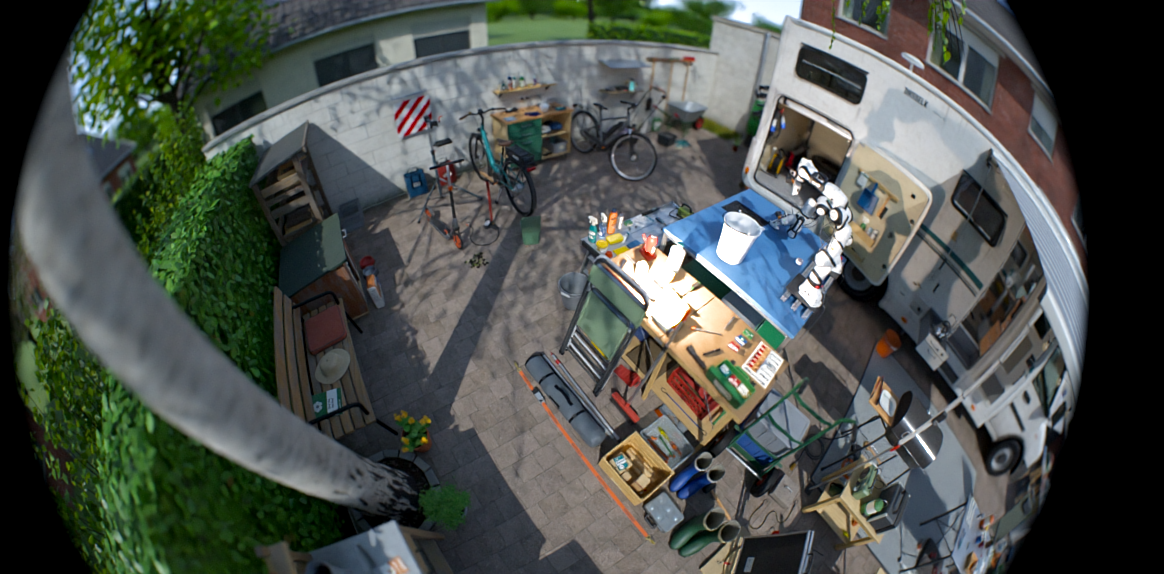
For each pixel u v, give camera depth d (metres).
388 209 4.243
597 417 2.361
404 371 2.593
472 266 3.416
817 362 2.578
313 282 2.369
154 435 0.503
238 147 2.368
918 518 1.175
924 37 1.721
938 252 1.783
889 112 1.784
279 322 1.905
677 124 6.754
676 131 6.402
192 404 0.432
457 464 2.095
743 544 1.497
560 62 4.458
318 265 2.460
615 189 4.539
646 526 1.789
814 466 1.900
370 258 3.514
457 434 2.252
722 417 2.133
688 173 5.011
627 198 4.383
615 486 1.999
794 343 2.750
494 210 4.152
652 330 1.976
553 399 2.366
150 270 1.101
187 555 0.348
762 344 1.870
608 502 1.923
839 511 1.469
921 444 1.049
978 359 1.366
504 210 4.151
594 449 2.191
